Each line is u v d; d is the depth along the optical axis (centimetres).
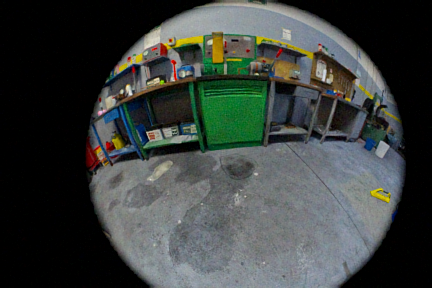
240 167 105.3
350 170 99.6
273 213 65.7
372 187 71.9
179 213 61.8
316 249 41.9
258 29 81.1
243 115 109.7
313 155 126.1
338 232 46.9
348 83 142.9
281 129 145.0
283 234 53.3
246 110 106.8
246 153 126.5
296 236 51.2
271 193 79.8
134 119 116.3
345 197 69.6
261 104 105.6
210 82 81.8
